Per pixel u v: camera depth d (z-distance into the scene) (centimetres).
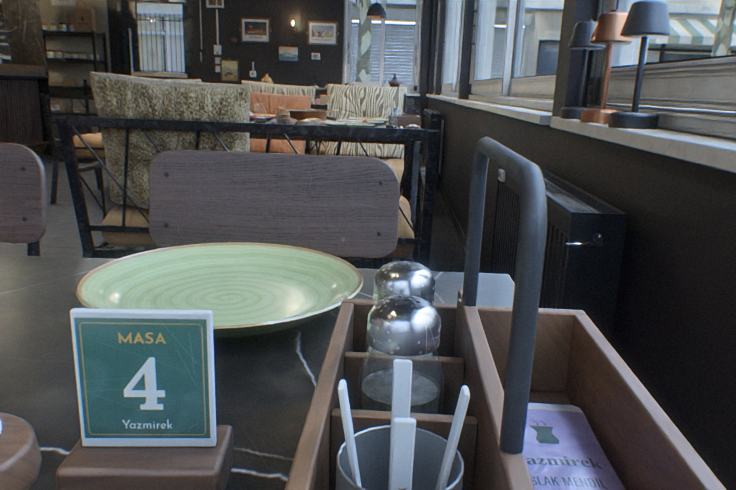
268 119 298.4
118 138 201.5
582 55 164.8
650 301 108.4
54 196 460.0
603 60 158.2
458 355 34.3
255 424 34.6
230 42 840.9
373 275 62.8
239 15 831.9
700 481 20.9
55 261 63.7
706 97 105.2
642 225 113.2
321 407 24.8
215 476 26.8
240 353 43.6
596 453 28.7
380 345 26.6
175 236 99.0
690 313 94.0
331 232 98.2
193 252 60.9
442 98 554.0
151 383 27.4
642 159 114.5
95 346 26.9
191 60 848.7
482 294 58.1
